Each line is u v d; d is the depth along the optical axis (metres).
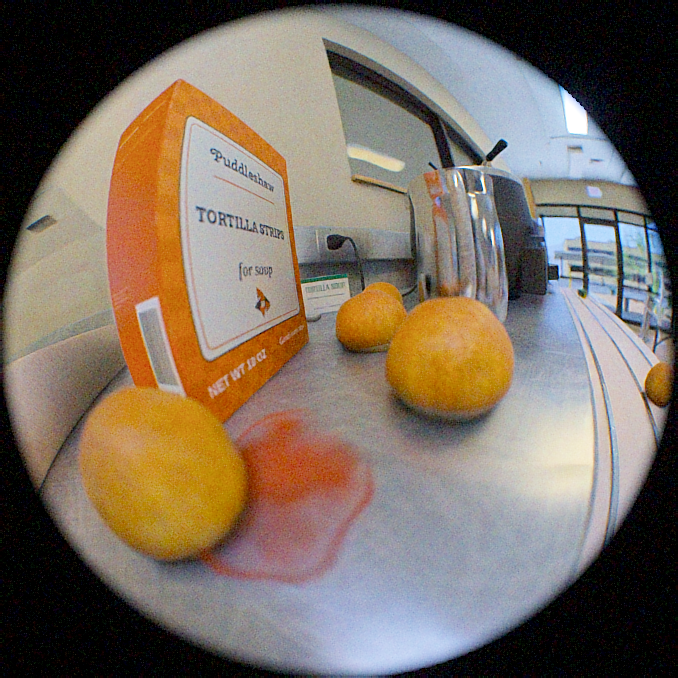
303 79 0.402
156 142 0.053
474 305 0.090
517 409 0.084
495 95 0.839
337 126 0.534
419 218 0.234
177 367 0.086
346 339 0.194
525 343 0.157
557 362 0.112
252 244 0.145
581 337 0.265
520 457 0.058
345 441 0.091
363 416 0.107
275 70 0.335
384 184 0.676
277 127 0.429
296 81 0.393
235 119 0.099
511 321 0.229
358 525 0.051
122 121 0.155
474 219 0.186
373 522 0.051
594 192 1.443
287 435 0.099
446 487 0.058
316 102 0.464
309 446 0.089
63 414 0.073
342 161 0.578
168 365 0.088
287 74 0.364
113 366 0.209
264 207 0.159
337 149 0.558
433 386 0.084
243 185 0.127
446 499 0.053
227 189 0.111
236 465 0.058
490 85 0.718
